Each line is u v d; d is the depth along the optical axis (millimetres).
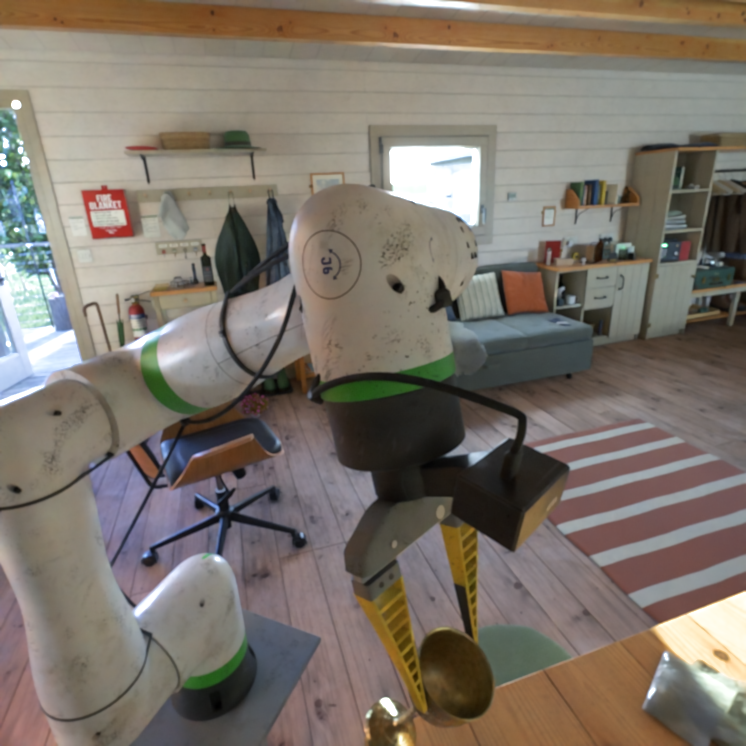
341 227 286
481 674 396
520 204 4209
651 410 3176
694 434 2846
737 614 808
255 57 3237
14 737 1364
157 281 3492
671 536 2026
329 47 3184
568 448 2755
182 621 699
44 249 6366
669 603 1699
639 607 1698
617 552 1950
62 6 2367
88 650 543
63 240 3211
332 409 327
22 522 469
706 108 4498
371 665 1533
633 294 4417
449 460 329
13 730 1383
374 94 3547
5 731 1381
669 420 3030
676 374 3751
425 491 337
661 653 747
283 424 3231
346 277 291
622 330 4515
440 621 1683
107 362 563
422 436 309
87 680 547
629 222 4578
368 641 1618
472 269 438
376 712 453
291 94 3377
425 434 309
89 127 3074
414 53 3396
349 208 286
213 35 2604
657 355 4186
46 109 2977
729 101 4555
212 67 3179
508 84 3837
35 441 461
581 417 3129
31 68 2893
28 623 525
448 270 360
